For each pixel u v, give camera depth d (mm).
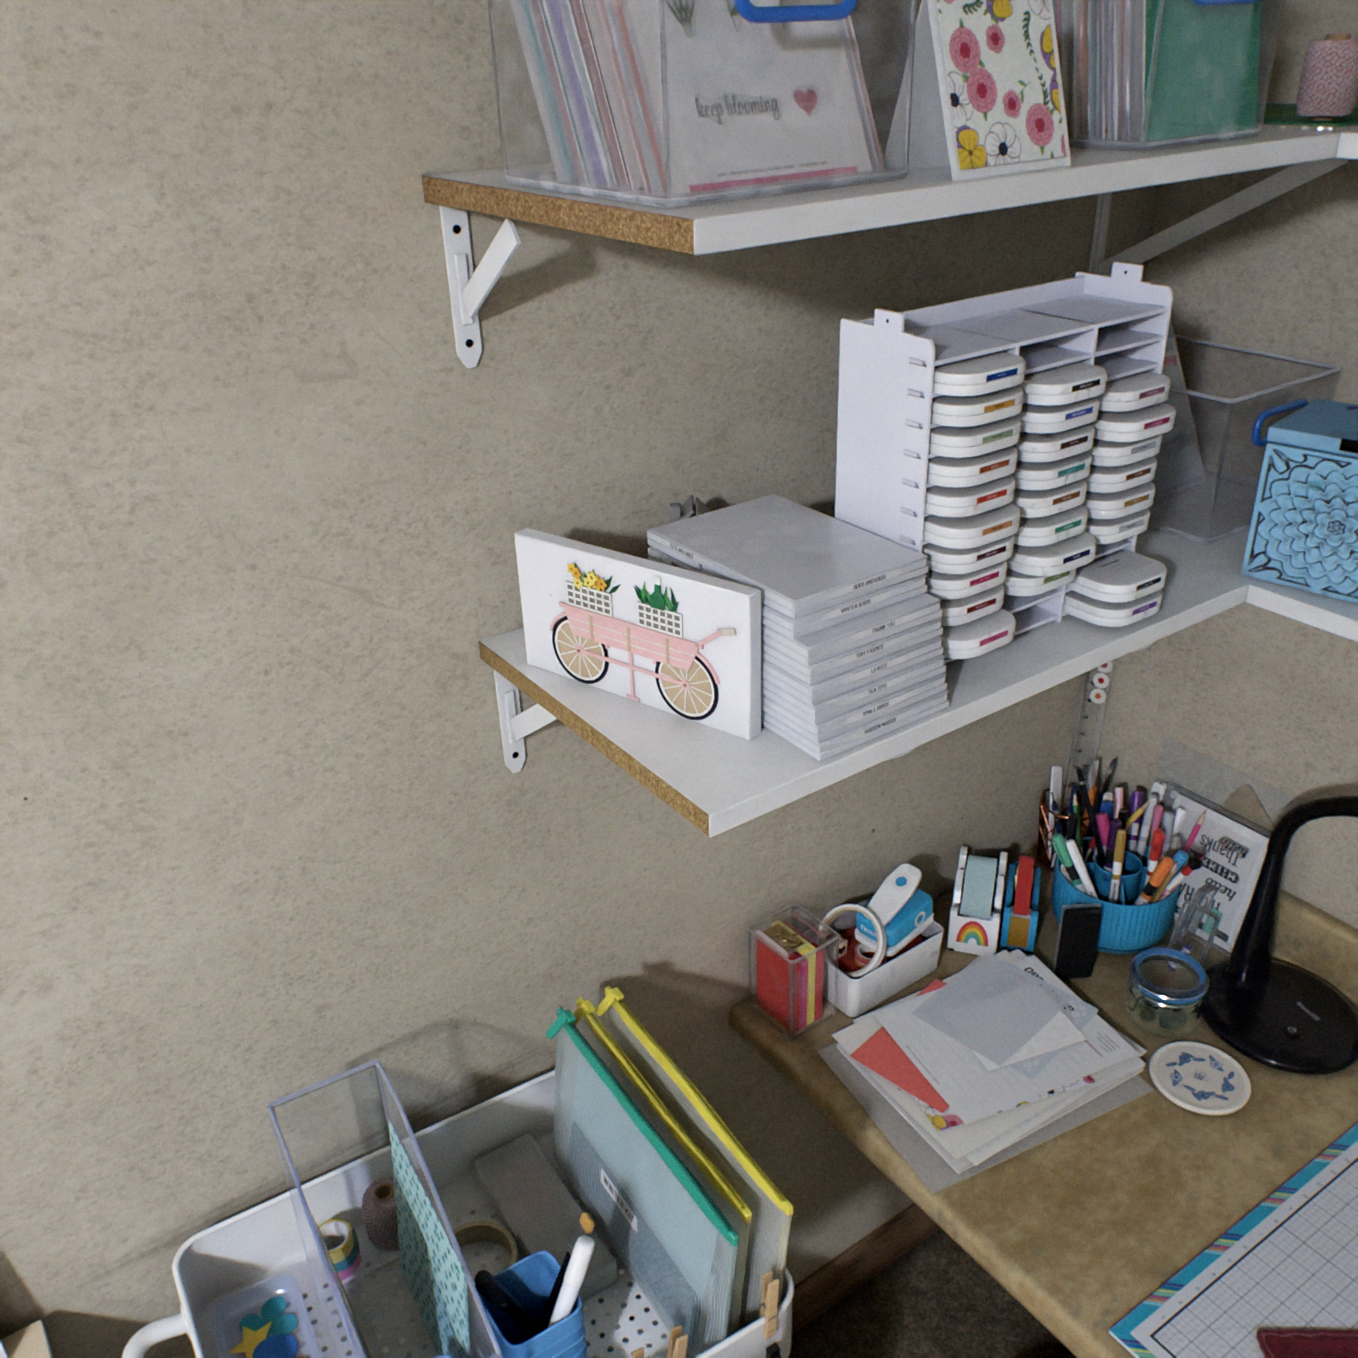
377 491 1012
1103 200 1374
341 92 882
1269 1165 1302
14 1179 1056
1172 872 1497
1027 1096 1366
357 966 1182
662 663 970
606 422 1114
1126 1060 1413
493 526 1087
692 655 945
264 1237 1206
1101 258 1406
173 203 846
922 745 1567
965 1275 1999
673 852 1376
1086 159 874
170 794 1006
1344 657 1412
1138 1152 1322
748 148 746
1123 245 1430
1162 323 1042
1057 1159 1318
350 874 1137
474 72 930
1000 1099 1364
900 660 939
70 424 861
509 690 1158
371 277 943
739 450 1215
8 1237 1073
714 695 949
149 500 911
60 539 885
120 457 888
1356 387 1311
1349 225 1268
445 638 1101
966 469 928
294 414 949
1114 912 1544
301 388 944
